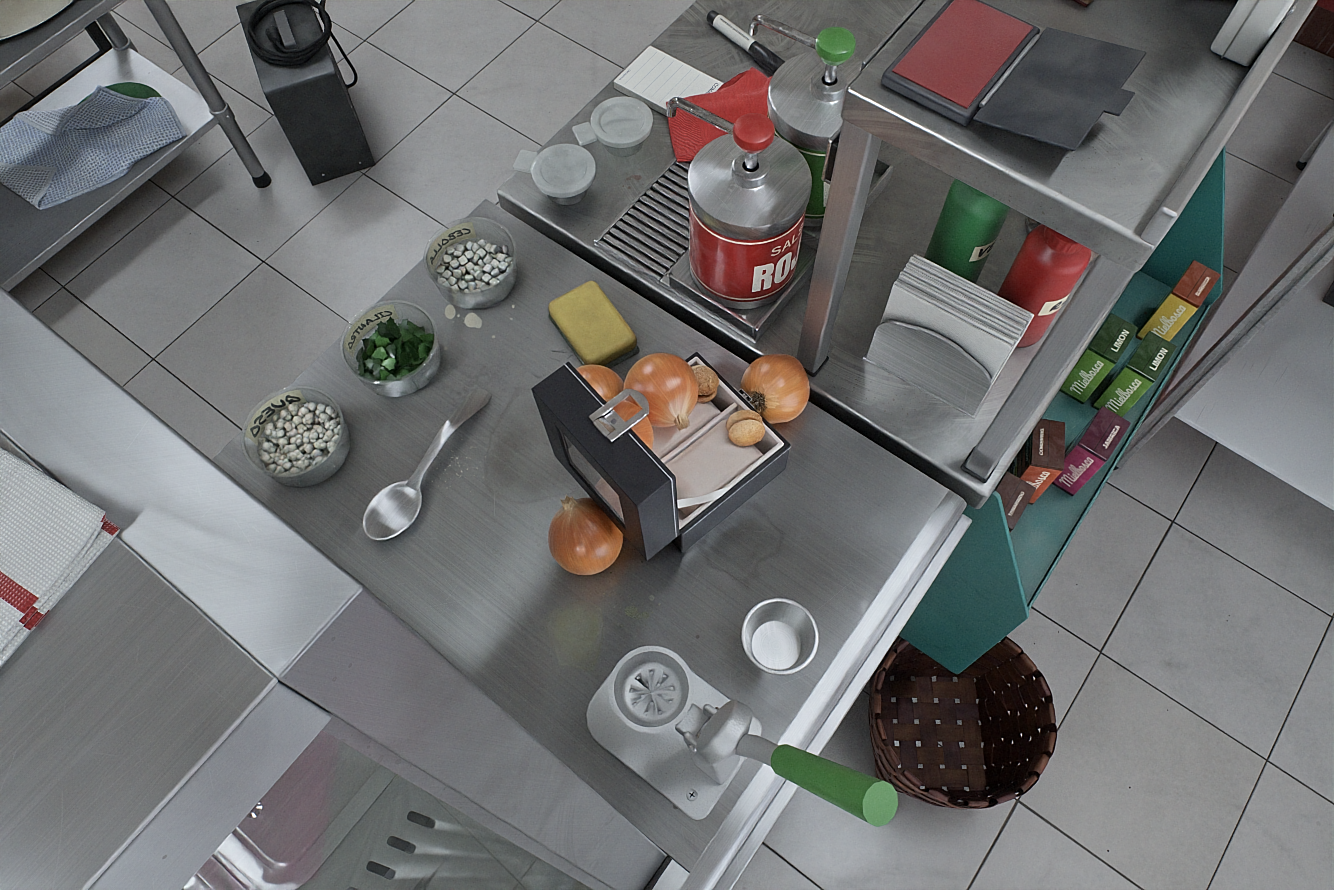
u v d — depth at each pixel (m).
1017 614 1.161
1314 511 1.885
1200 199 1.261
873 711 1.491
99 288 2.164
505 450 0.951
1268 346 1.791
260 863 0.783
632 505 0.726
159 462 0.382
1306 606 1.801
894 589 0.883
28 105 2.220
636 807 0.803
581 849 0.634
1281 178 2.258
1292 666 1.752
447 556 0.903
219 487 0.377
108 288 2.163
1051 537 1.234
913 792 1.493
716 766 0.735
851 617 0.872
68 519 0.362
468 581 0.892
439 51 2.479
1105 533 1.871
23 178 1.988
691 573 0.892
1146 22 0.672
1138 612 1.801
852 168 0.708
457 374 0.991
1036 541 1.232
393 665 0.393
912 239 1.059
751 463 0.888
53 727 0.337
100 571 0.362
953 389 0.941
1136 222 0.595
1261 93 2.377
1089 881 1.599
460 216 2.239
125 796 0.326
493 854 0.788
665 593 0.884
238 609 0.355
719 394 0.933
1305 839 1.623
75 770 0.330
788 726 0.830
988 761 1.669
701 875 0.779
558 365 0.994
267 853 0.791
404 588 0.890
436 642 0.867
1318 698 1.726
